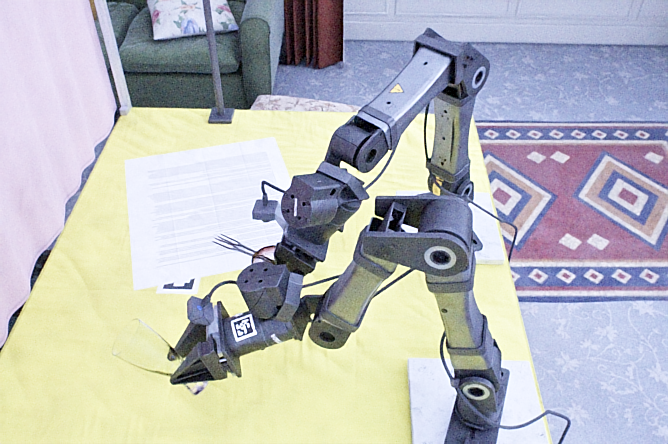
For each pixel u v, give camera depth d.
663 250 2.405
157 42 2.702
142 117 1.644
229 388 1.050
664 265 2.347
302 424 1.003
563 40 3.646
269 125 1.624
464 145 1.144
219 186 1.438
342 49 3.397
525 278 2.291
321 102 2.477
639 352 2.062
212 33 1.483
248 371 1.075
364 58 3.505
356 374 1.073
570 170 2.766
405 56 3.527
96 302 1.183
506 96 3.226
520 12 3.550
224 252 1.283
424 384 1.040
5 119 1.111
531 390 1.034
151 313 1.165
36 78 1.230
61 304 1.178
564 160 2.820
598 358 2.042
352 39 3.662
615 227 2.498
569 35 3.625
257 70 2.695
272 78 2.777
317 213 0.885
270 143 1.564
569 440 1.830
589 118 3.084
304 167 1.495
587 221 2.522
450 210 0.755
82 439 0.980
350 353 1.105
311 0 3.251
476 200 1.386
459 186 1.220
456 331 0.839
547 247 2.410
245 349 0.941
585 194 2.647
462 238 0.733
